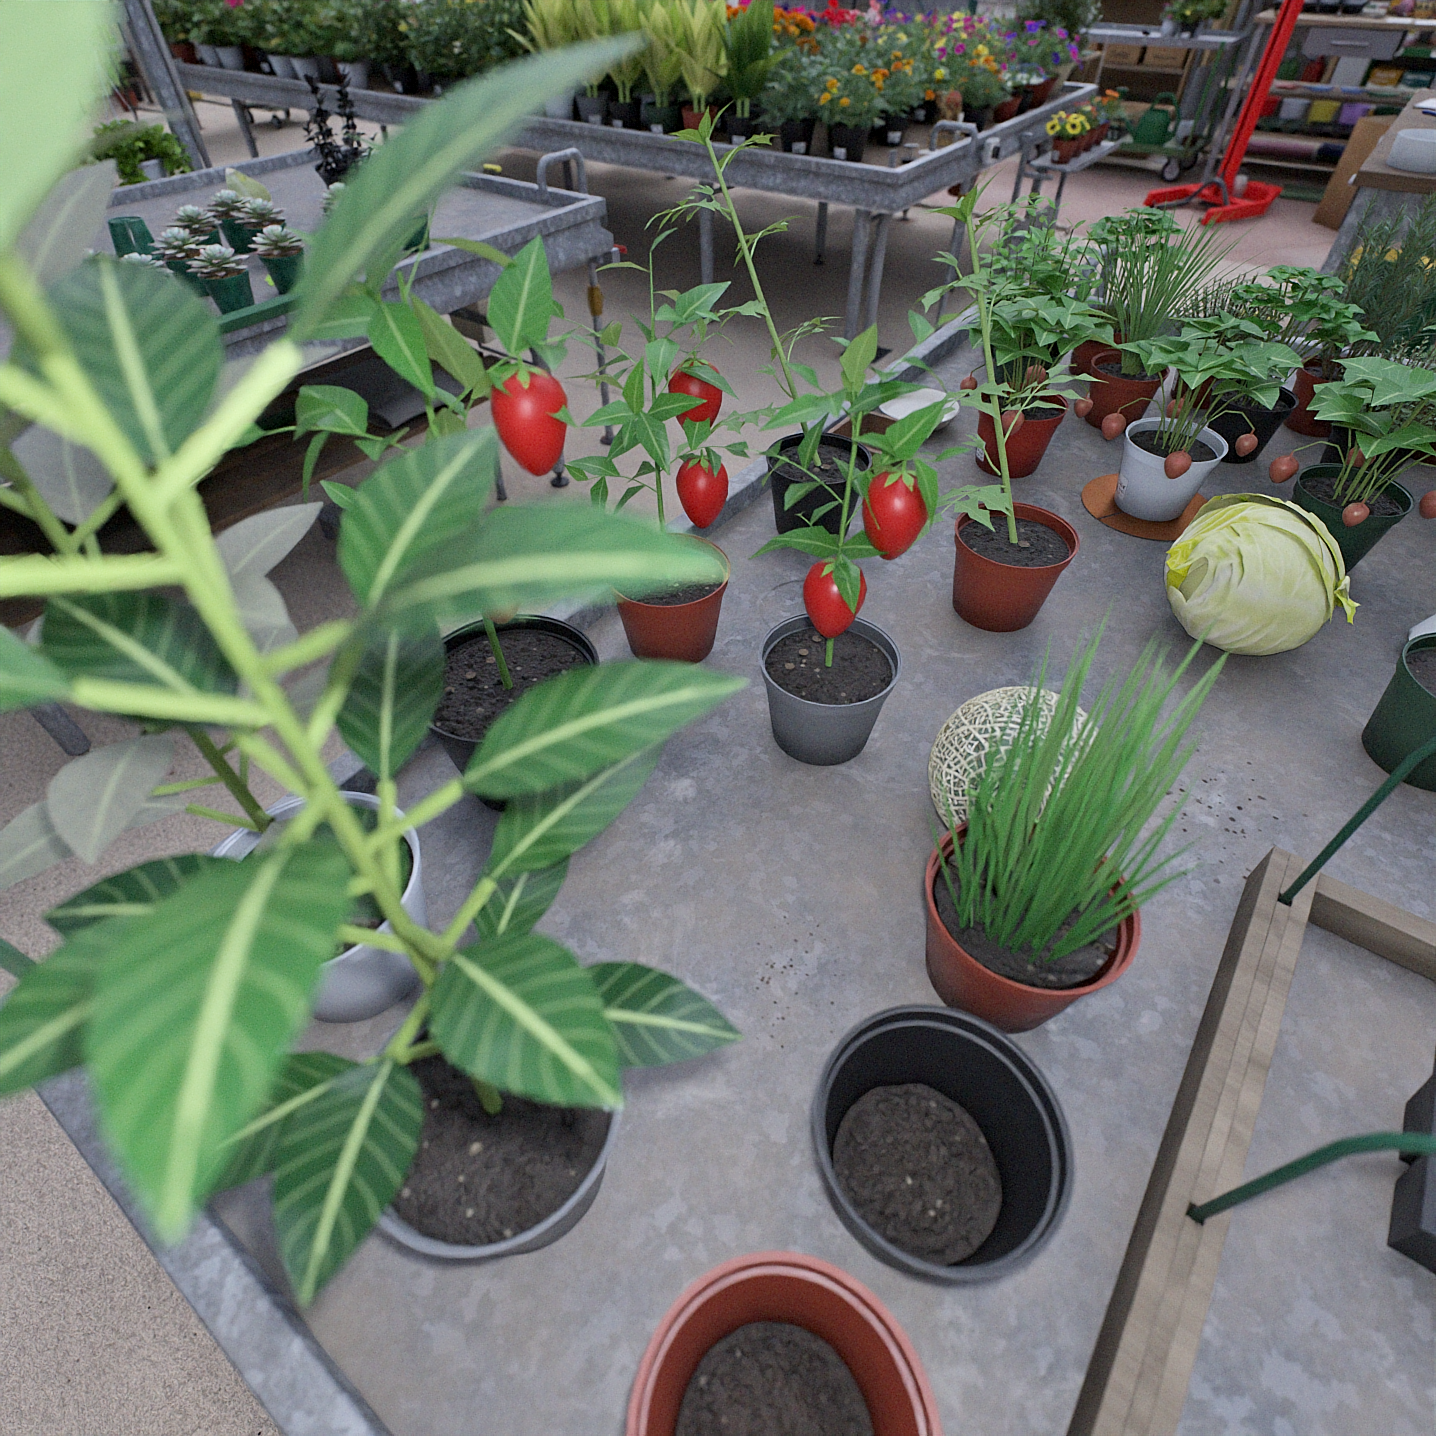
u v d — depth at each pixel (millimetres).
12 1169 1180
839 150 2811
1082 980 513
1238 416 1103
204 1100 137
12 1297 1072
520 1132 445
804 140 2872
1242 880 672
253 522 452
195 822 1620
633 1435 354
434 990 269
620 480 2544
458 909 661
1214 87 4984
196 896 183
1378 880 671
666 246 4220
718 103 3175
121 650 266
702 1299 399
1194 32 4596
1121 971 501
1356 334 1009
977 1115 517
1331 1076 561
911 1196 485
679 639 821
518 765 261
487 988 266
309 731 244
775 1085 561
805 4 7302
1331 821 713
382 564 255
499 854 352
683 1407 423
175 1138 132
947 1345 460
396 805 737
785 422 535
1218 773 753
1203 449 1017
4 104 94
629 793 360
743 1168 525
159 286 226
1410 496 917
